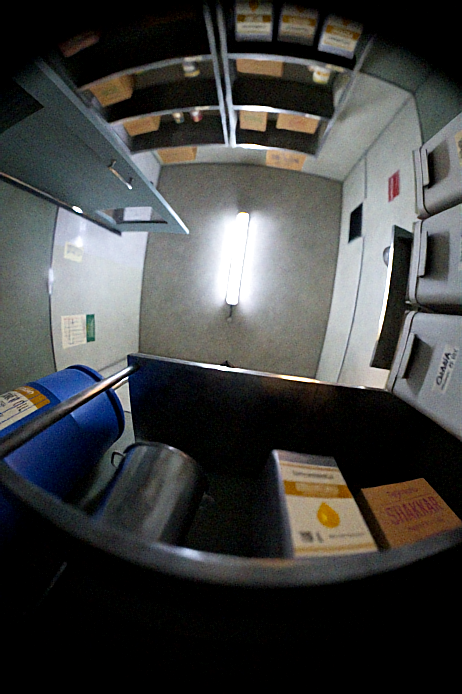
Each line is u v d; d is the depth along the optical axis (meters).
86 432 0.564
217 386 0.752
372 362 1.103
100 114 0.727
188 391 0.770
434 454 0.636
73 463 0.476
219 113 1.081
